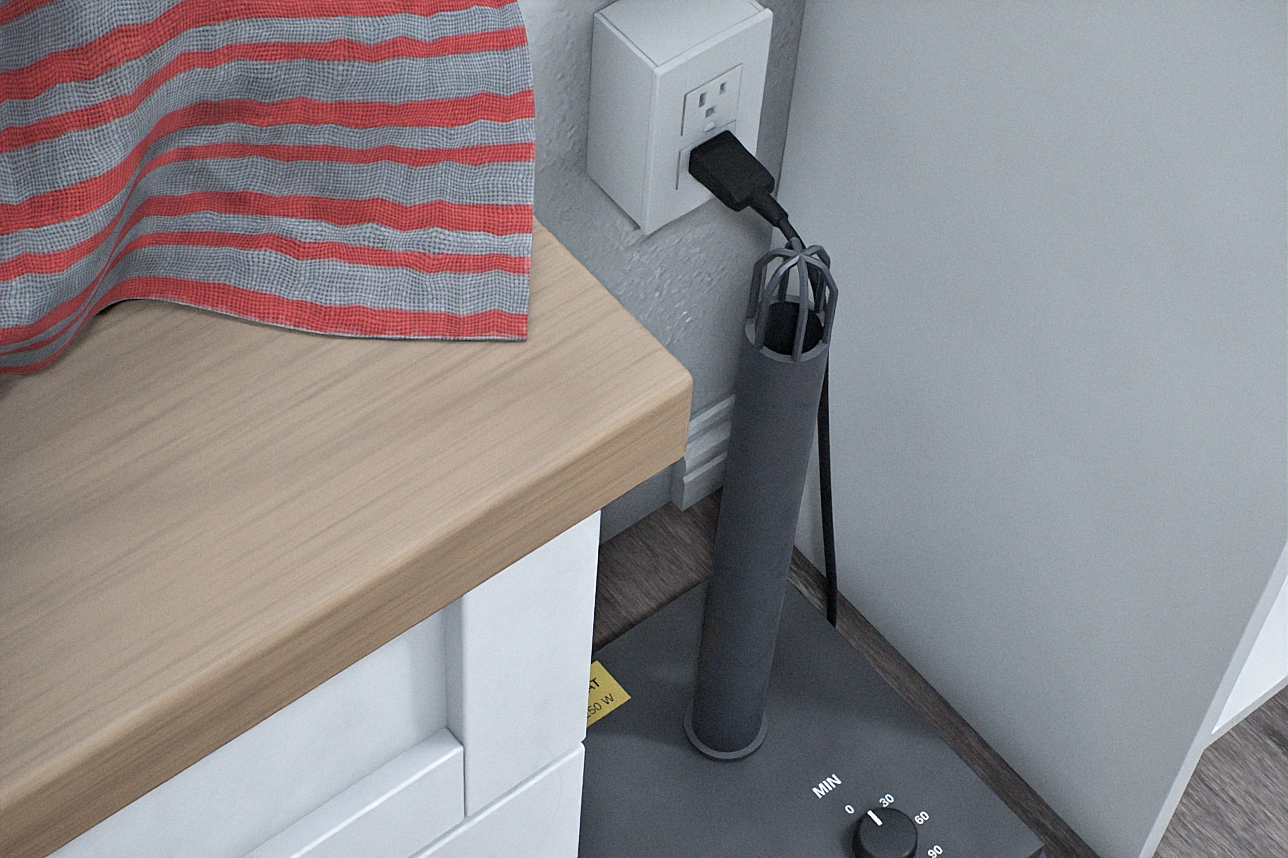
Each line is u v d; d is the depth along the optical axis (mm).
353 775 622
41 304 467
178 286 518
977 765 1504
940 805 1360
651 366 524
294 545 491
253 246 515
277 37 480
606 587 1557
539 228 543
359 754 617
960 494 1389
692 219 1372
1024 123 1169
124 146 464
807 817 1350
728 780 1359
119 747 469
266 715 499
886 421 1413
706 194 1260
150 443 503
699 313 1452
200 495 496
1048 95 1144
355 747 612
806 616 1424
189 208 503
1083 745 1422
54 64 459
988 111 1187
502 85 519
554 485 513
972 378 1318
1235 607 1233
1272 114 1032
